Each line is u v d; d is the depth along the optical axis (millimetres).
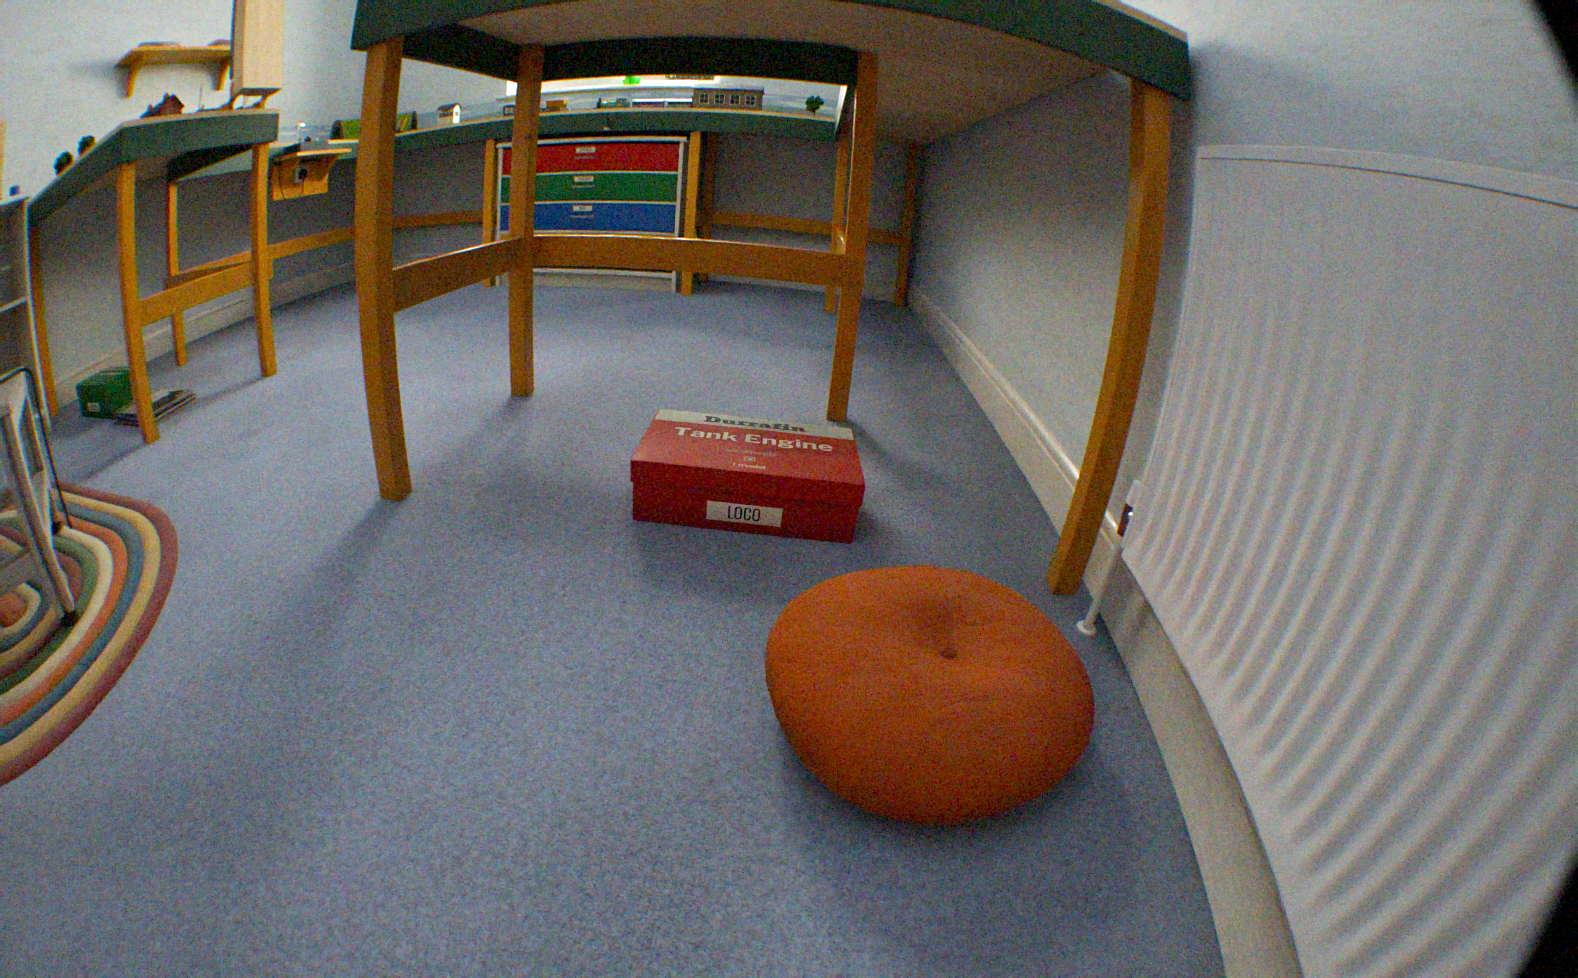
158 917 237
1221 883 312
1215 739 420
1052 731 467
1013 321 1383
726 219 2957
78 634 485
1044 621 611
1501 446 83
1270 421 353
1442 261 120
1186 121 523
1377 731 161
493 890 400
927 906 402
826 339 2134
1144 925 325
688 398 1480
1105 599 766
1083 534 777
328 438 1170
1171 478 536
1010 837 459
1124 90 684
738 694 648
